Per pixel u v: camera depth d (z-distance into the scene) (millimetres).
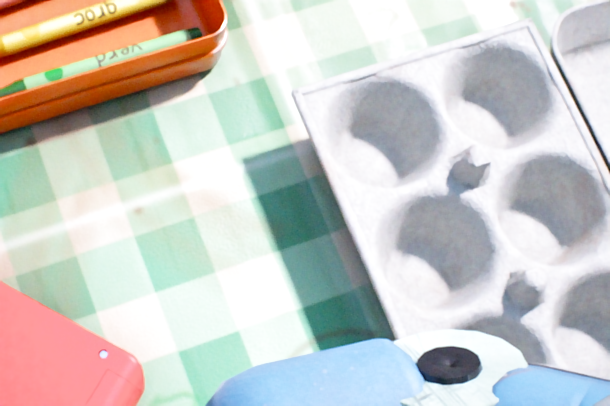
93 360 442
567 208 496
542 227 500
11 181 481
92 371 441
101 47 505
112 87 484
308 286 482
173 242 481
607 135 521
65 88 469
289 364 93
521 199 500
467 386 91
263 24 520
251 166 496
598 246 471
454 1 536
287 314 477
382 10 530
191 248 481
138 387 444
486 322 457
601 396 87
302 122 506
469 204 468
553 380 90
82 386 438
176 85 504
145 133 495
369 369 91
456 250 485
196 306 473
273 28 520
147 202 485
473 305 453
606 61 534
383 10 530
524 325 454
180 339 468
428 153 484
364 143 502
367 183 496
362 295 484
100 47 504
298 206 493
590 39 526
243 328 472
